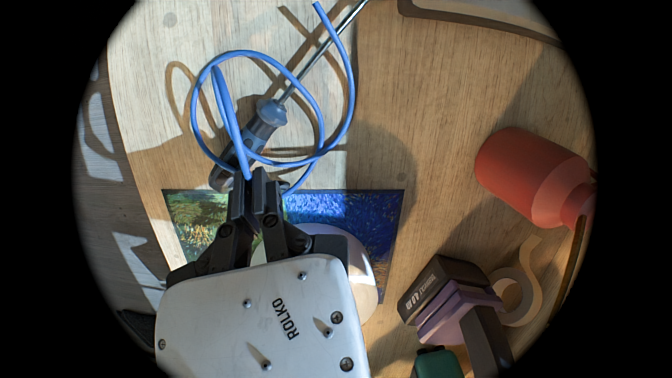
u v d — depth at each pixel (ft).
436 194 0.853
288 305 0.313
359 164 0.786
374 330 1.220
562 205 0.501
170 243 0.897
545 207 0.534
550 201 0.521
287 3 0.576
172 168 0.758
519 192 0.599
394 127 0.737
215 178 0.687
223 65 0.633
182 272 0.409
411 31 0.619
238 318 0.303
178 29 0.581
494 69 0.669
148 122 0.686
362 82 0.674
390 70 0.663
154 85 0.640
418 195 0.851
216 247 0.411
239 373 0.255
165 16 0.561
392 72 0.666
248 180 0.505
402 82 0.679
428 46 0.637
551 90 0.699
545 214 0.543
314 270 0.348
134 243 4.538
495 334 0.669
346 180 0.810
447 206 0.880
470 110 0.723
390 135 0.748
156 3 0.541
